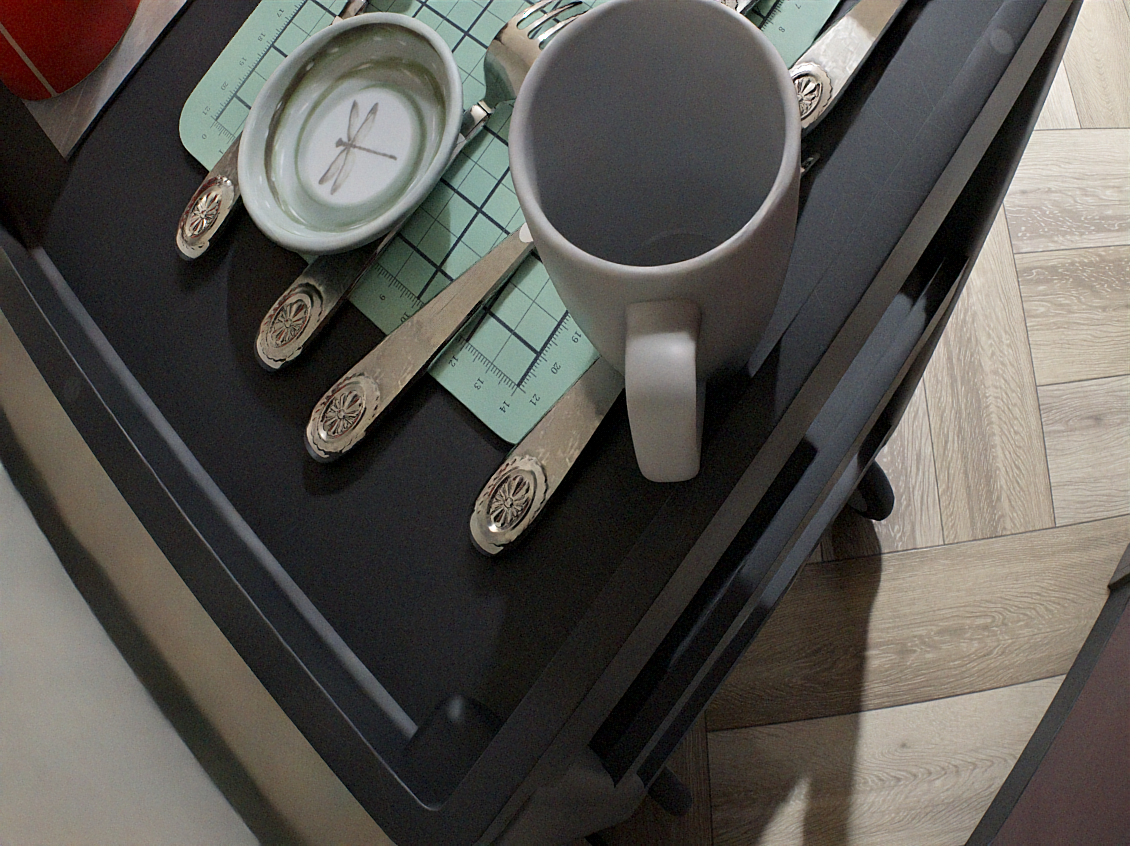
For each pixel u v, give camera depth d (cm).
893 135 40.1
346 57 42.5
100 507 48.7
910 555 120.3
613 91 33.4
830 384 38.3
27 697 26.1
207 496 39.7
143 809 27.8
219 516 39.2
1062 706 107.0
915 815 112.6
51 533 38.8
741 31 29.8
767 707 118.2
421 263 40.9
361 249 40.8
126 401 39.9
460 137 41.5
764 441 32.2
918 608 118.6
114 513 50.3
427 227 41.3
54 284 43.3
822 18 41.5
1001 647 115.9
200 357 41.6
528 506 37.3
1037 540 118.4
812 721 117.1
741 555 70.8
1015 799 102.3
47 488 42.7
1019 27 34.6
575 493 38.2
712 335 30.8
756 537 71.0
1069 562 117.1
